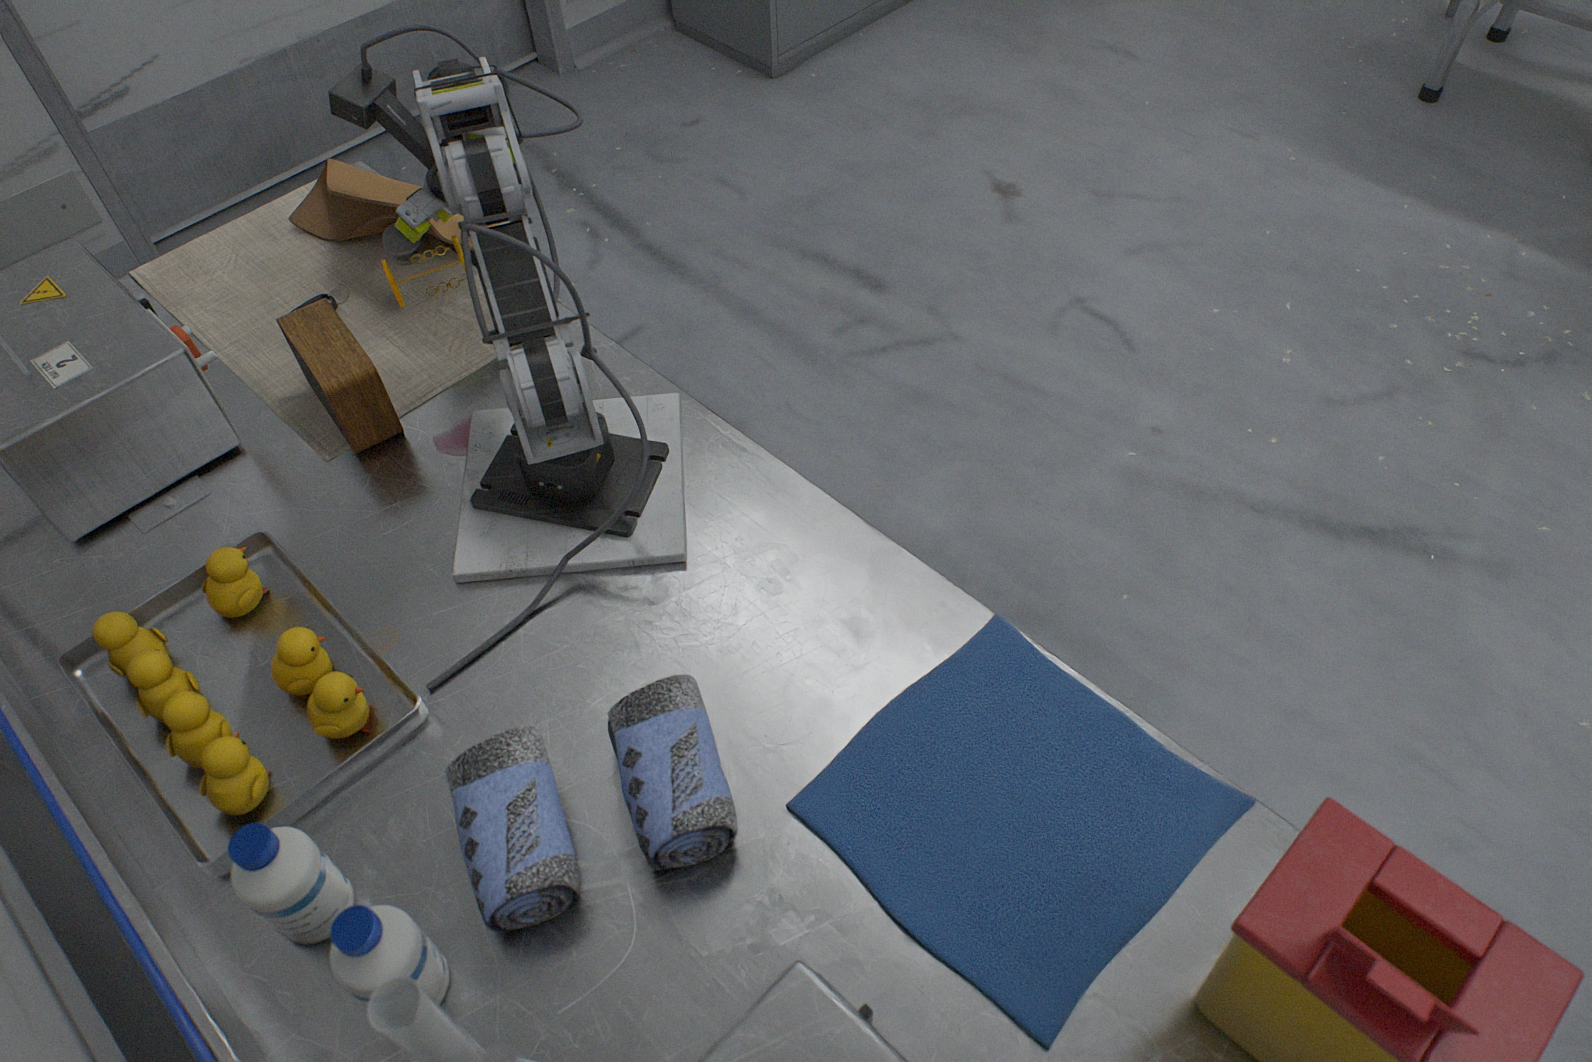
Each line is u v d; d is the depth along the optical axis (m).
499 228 1.058
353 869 0.938
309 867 0.841
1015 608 2.120
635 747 0.922
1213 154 3.028
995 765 0.975
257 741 1.014
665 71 3.390
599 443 1.120
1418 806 1.848
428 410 1.279
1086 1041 0.836
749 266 2.790
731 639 1.070
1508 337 2.543
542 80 3.380
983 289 2.706
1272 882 0.719
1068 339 2.585
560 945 0.893
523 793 0.896
